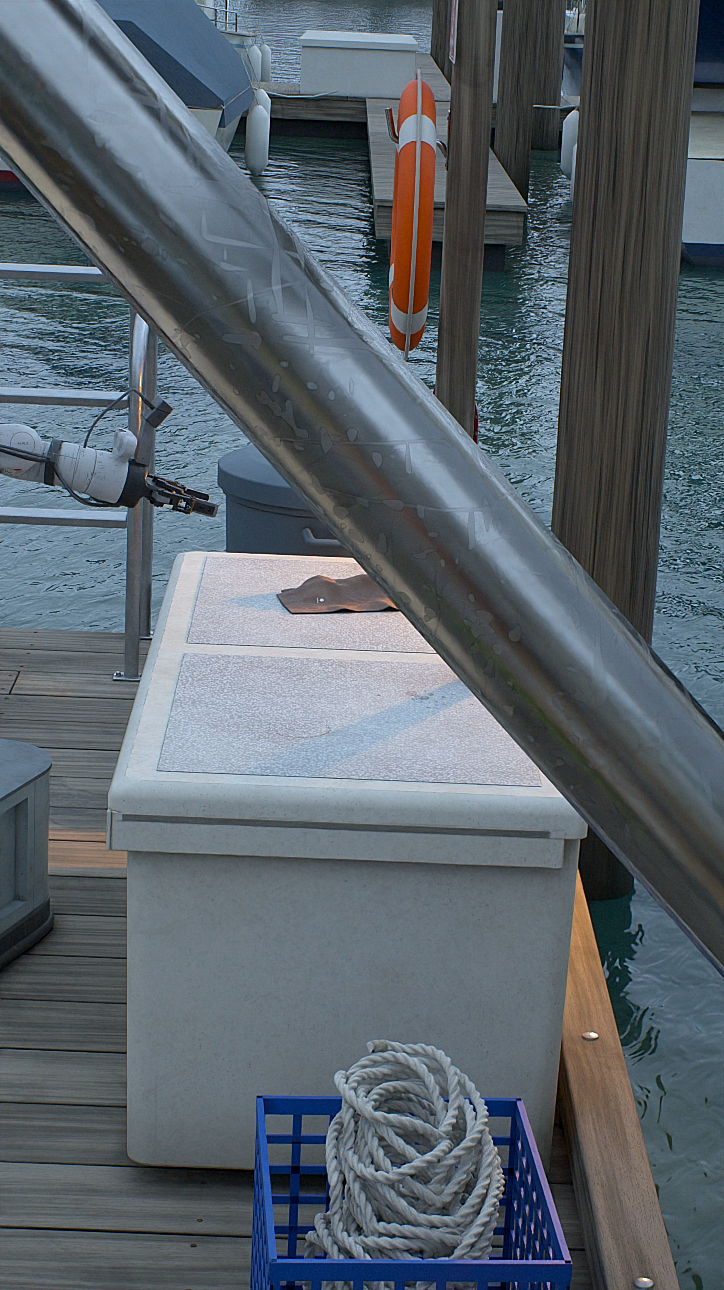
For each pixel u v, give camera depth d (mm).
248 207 207
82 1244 3415
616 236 5611
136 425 5816
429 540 211
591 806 219
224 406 213
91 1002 4188
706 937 222
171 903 3449
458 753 3568
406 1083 3107
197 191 205
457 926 3459
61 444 4012
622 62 5520
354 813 3391
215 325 206
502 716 218
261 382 208
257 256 206
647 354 5682
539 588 213
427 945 3466
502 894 3446
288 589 4383
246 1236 3461
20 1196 3535
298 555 4810
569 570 216
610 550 5785
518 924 3458
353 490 210
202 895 3446
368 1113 2984
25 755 4426
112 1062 3965
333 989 3484
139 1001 3493
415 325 5785
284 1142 3260
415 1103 3135
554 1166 3693
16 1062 3950
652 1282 3124
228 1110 3533
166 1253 3402
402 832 3398
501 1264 2861
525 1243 3188
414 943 3466
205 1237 3448
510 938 3464
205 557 4616
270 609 4278
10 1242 3412
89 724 5627
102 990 4229
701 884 219
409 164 5642
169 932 3461
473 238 5900
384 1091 3079
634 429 5720
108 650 6208
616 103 5545
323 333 208
